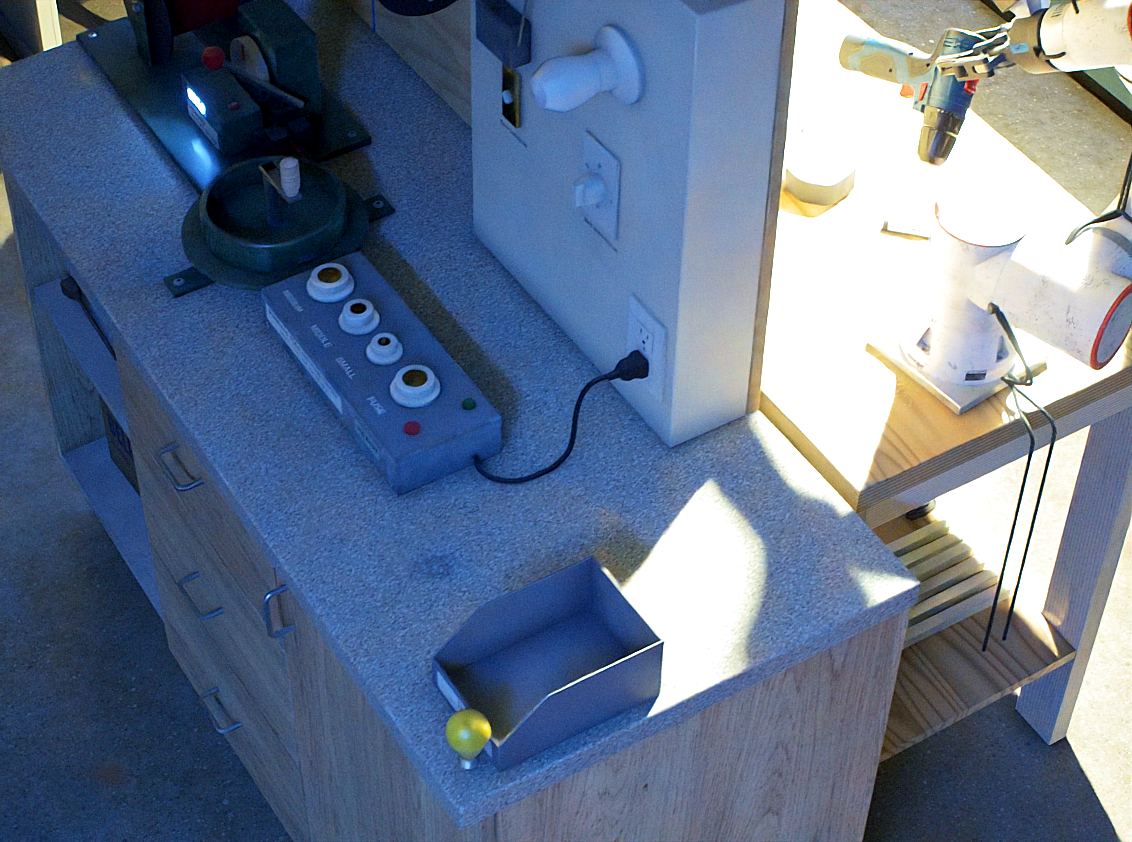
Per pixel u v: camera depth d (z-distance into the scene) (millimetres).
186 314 2755
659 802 2530
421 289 2789
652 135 2325
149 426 2940
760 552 2519
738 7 2157
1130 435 2953
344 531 2526
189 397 2660
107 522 3597
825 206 2912
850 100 3066
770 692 2496
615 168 2421
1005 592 3341
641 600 2470
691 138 2259
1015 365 2704
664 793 2522
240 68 2813
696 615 2458
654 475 2591
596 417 2649
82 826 3347
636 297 2525
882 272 2830
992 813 3398
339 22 3166
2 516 3748
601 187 2458
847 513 2560
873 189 2938
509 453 2609
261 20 2891
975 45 2475
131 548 3561
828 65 3119
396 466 2522
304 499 2557
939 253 2574
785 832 2763
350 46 3126
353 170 2941
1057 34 2361
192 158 2938
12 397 3932
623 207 2457
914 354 2688
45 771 3410
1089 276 2500
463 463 2582
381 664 2406
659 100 2279
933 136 2545
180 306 2764
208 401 2656
